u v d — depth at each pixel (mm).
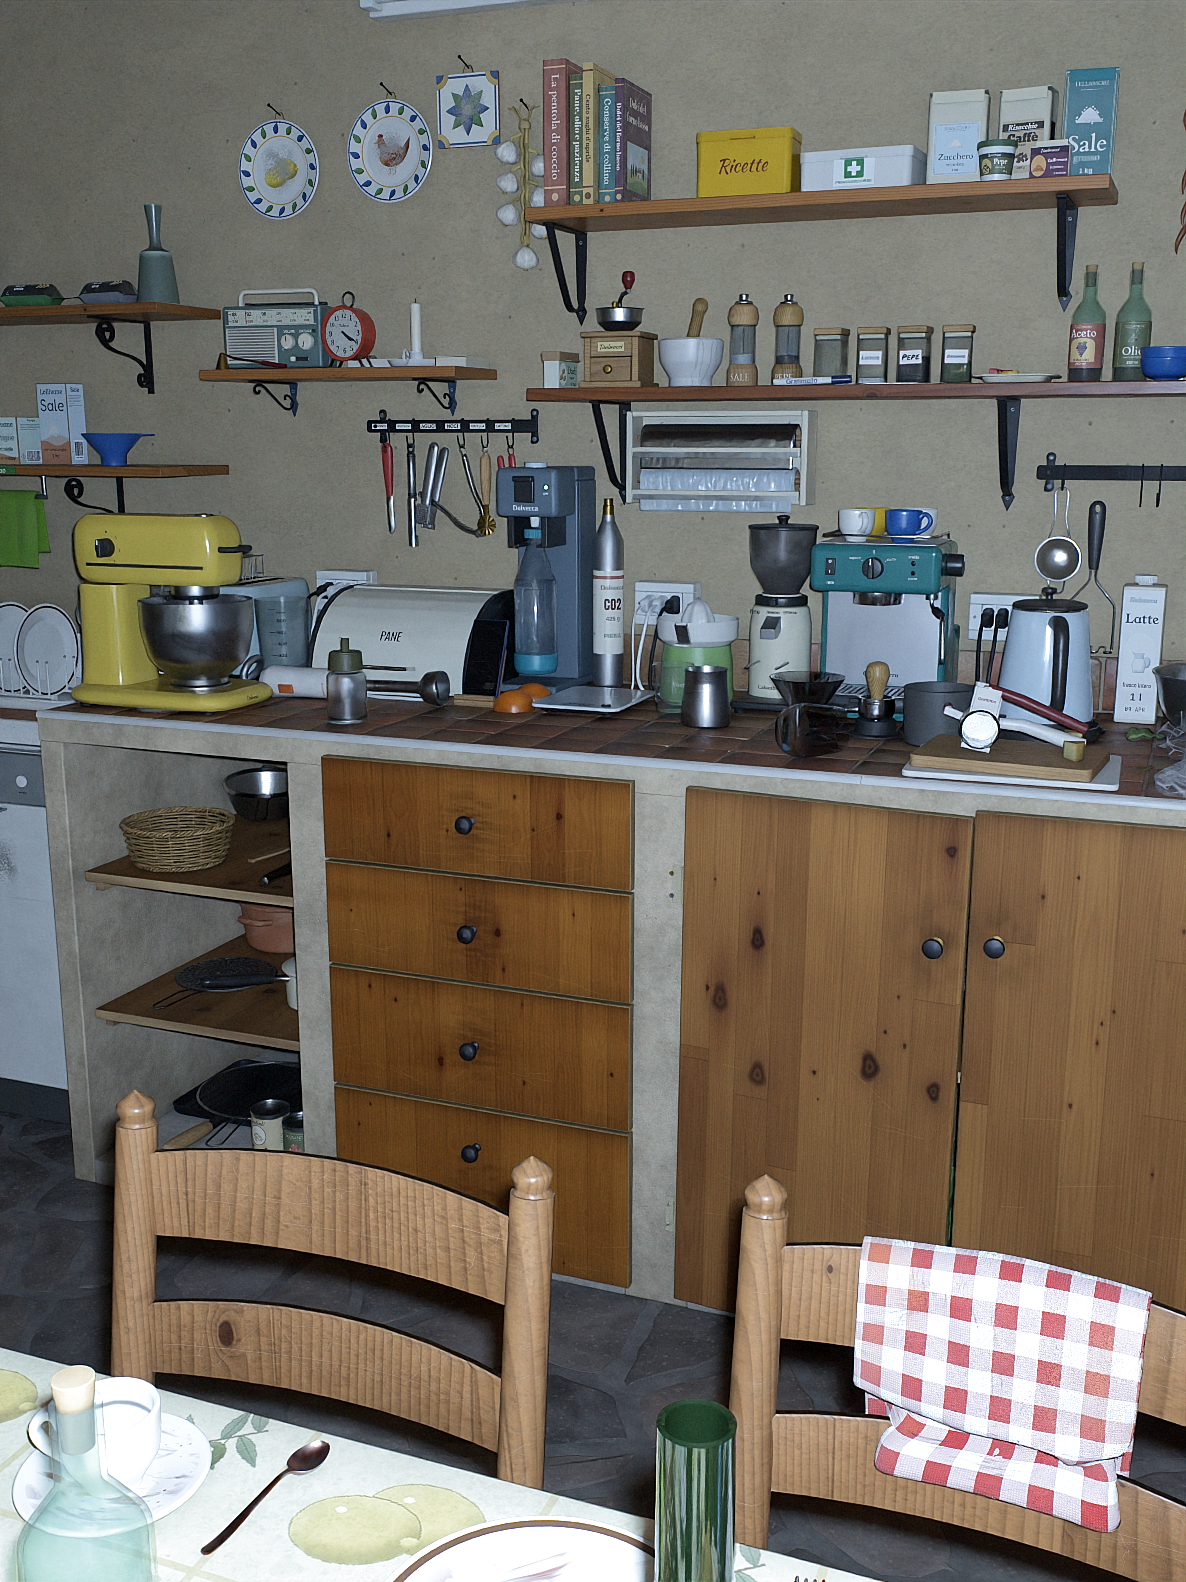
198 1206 1198
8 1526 944
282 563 3359
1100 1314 973
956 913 2212
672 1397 2330
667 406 2973
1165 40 2540
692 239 2889
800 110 2771
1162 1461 2190
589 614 3047
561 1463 2181
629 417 2925
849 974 2300
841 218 2769
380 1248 1159
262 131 3145
